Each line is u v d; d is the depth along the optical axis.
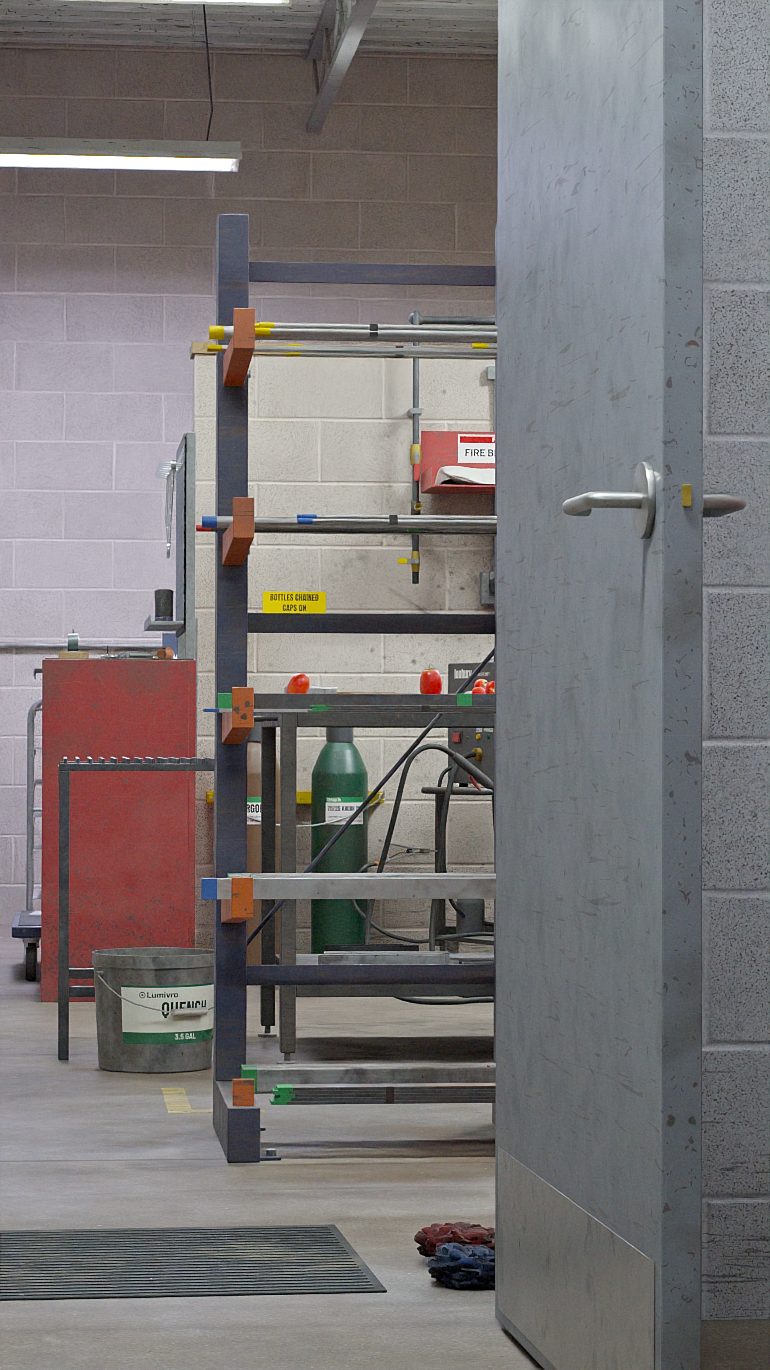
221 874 6.184
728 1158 4.210
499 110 4.161
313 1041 8.027
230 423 6.199
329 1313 4.245
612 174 3.452
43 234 13.053
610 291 3.460
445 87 13.235
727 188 4.229
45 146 11.364
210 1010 7.339
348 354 6.180
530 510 3.927
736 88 4.232
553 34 3.792
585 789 3.582
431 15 12.497
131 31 12.782
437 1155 5.850
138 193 13.096
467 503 10.140
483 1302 4.330
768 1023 4.218
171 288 13.105
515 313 4.037
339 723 7.450
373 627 6.313
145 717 9.216
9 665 13.013
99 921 9.194
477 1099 5.825
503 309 4.124
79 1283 4.442
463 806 10.124
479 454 10.110
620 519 3.403
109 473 13.067
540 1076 3.843
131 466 13.076
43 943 9.176
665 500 3.203
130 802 9.208
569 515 3.681
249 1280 4.471
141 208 13.096
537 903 3.868
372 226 13.194
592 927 3.539
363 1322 4.180
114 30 12.769
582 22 3.619
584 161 3.604
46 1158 5.792
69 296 13.060
